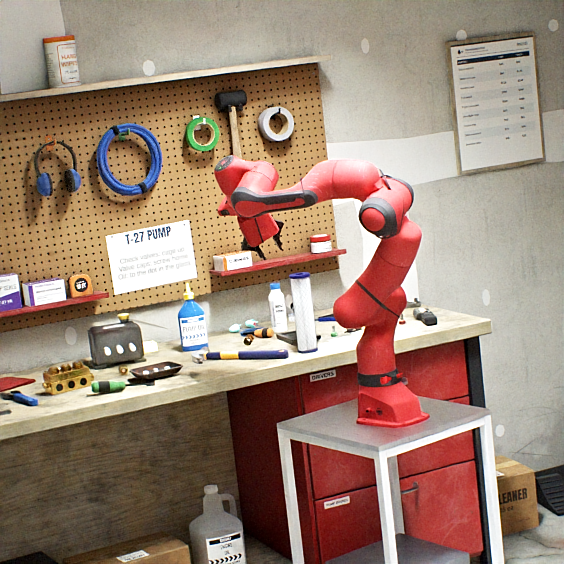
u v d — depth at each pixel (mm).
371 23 5331
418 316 4977
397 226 4118
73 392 4514
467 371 4926
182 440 5146
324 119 5294
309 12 5225
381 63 5365
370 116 5370
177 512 5168
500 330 5703
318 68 5263
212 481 5211
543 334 5788
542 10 5627
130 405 4372
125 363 4845
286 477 4461
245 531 5266
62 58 4757
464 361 4888
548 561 5164
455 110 5499
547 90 5675
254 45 5151
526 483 5479
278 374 4564
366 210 4079
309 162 5261
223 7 5089
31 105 4822
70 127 4884
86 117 4903
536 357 5786
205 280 5143
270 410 4865
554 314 5800
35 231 4872
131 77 4978
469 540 4973
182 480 5162
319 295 5361
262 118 5124
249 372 4522
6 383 4726
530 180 5687
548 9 5638
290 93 5202
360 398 4340
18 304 4792
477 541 4987
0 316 4743
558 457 5882
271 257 5239
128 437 5061
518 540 5399
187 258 5105
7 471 4896
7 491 4903
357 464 4761
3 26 4780
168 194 5052
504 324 5708
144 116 4987
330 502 4734
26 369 4935
